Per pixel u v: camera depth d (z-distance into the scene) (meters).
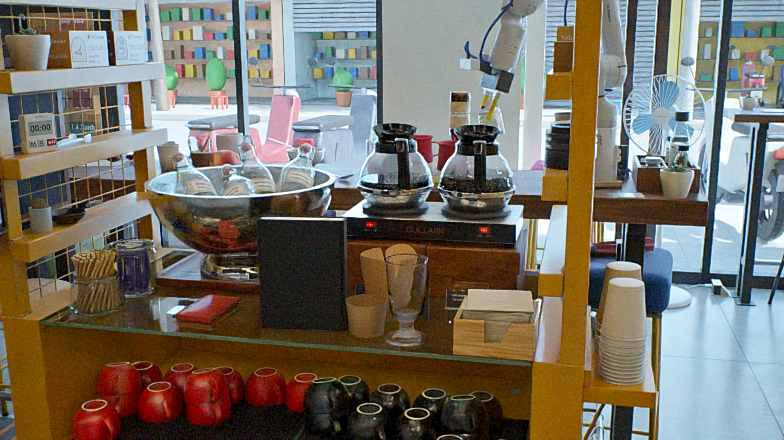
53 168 1.605
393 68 4.903
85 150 1.706
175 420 1.730
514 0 2.051
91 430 1.625
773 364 3.631
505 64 2.072
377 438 1.605
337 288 1.486
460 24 4.753
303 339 2.061
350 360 2.043
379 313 1.464
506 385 1.917
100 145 1.758
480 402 1.592
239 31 5.112
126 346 1.891
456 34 4.771
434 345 1.981
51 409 1.626
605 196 2.028
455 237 1.677
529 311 1.358
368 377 1.967
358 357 2.036
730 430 3.026
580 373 1.343
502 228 1.650
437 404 1.676
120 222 1.850
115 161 2.636
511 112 4.797
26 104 1.644
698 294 4.625
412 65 4.872
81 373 1.721
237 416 1.745
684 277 4.808
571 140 1.264
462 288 1.656
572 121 1.257
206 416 1.698
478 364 1.965
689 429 3.037
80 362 1.716
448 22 4.766
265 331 2.081
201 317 1.550
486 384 1.923
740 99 4.390
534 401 1.372
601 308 1.497
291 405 1.766
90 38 1.708
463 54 4.787
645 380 1.400
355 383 1.759
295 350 2.073
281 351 2.083
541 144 4.826
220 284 1.742
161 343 2.051
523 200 2.068
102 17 5.309
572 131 1.260
